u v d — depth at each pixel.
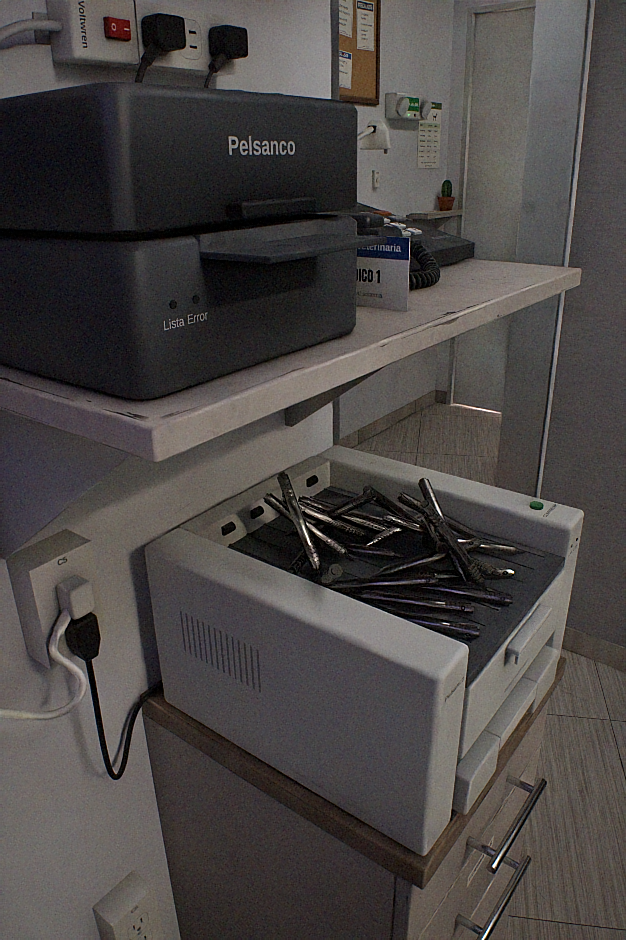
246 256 0.320
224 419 0.343
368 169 3.190
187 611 0.741
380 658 0.585
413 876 0.642
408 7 3.136
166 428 0.314
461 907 0.842
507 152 3.546
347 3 2.784
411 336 0.472
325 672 0.635
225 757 0.777
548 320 1.771
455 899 0.806
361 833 0.671
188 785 0.857
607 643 2.019
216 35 0.653
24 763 0.735
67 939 0.852
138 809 0.905
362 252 0.534
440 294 0.594
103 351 0.336
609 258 1.675
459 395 4.199
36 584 0.646
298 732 0.693
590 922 1.335
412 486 0.886
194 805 0.866
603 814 1.568
